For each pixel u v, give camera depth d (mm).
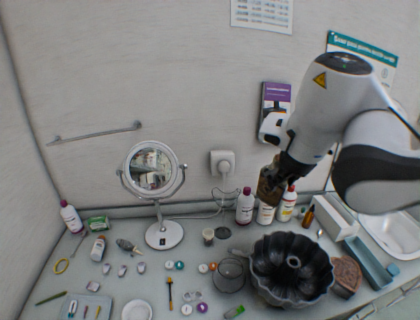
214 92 544
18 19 295
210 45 453
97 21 362
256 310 450
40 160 576
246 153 683
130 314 438
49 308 417
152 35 417
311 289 473
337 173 180
